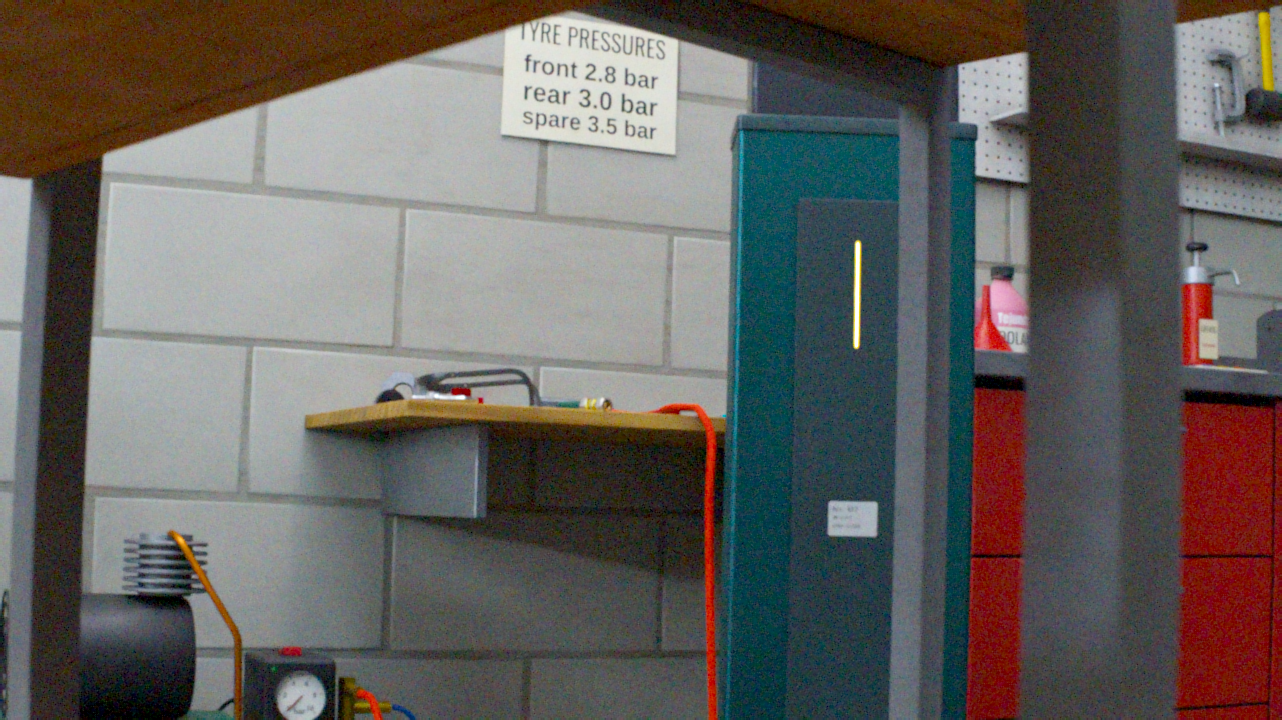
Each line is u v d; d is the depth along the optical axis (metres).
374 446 2.615
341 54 0.491
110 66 0.504
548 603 2.716
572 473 2.747
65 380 0.677
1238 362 3.334
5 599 2.370
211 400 2.516
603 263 2.795
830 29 1.002
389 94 2.663
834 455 1.661
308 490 2.567
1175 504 0.330
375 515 2.609
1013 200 3.148
